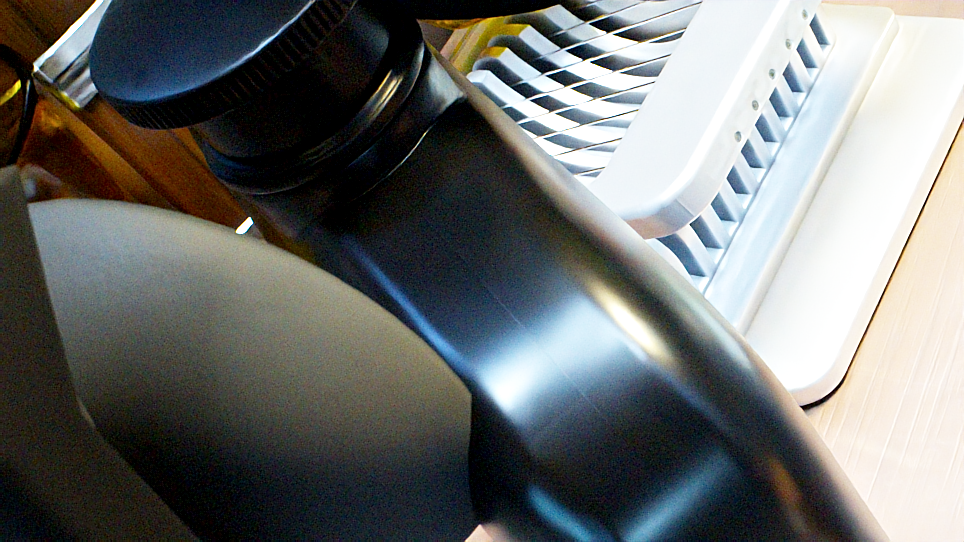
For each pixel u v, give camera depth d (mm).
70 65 287
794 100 279
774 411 104
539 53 293
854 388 256
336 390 92
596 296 101
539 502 99
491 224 107
